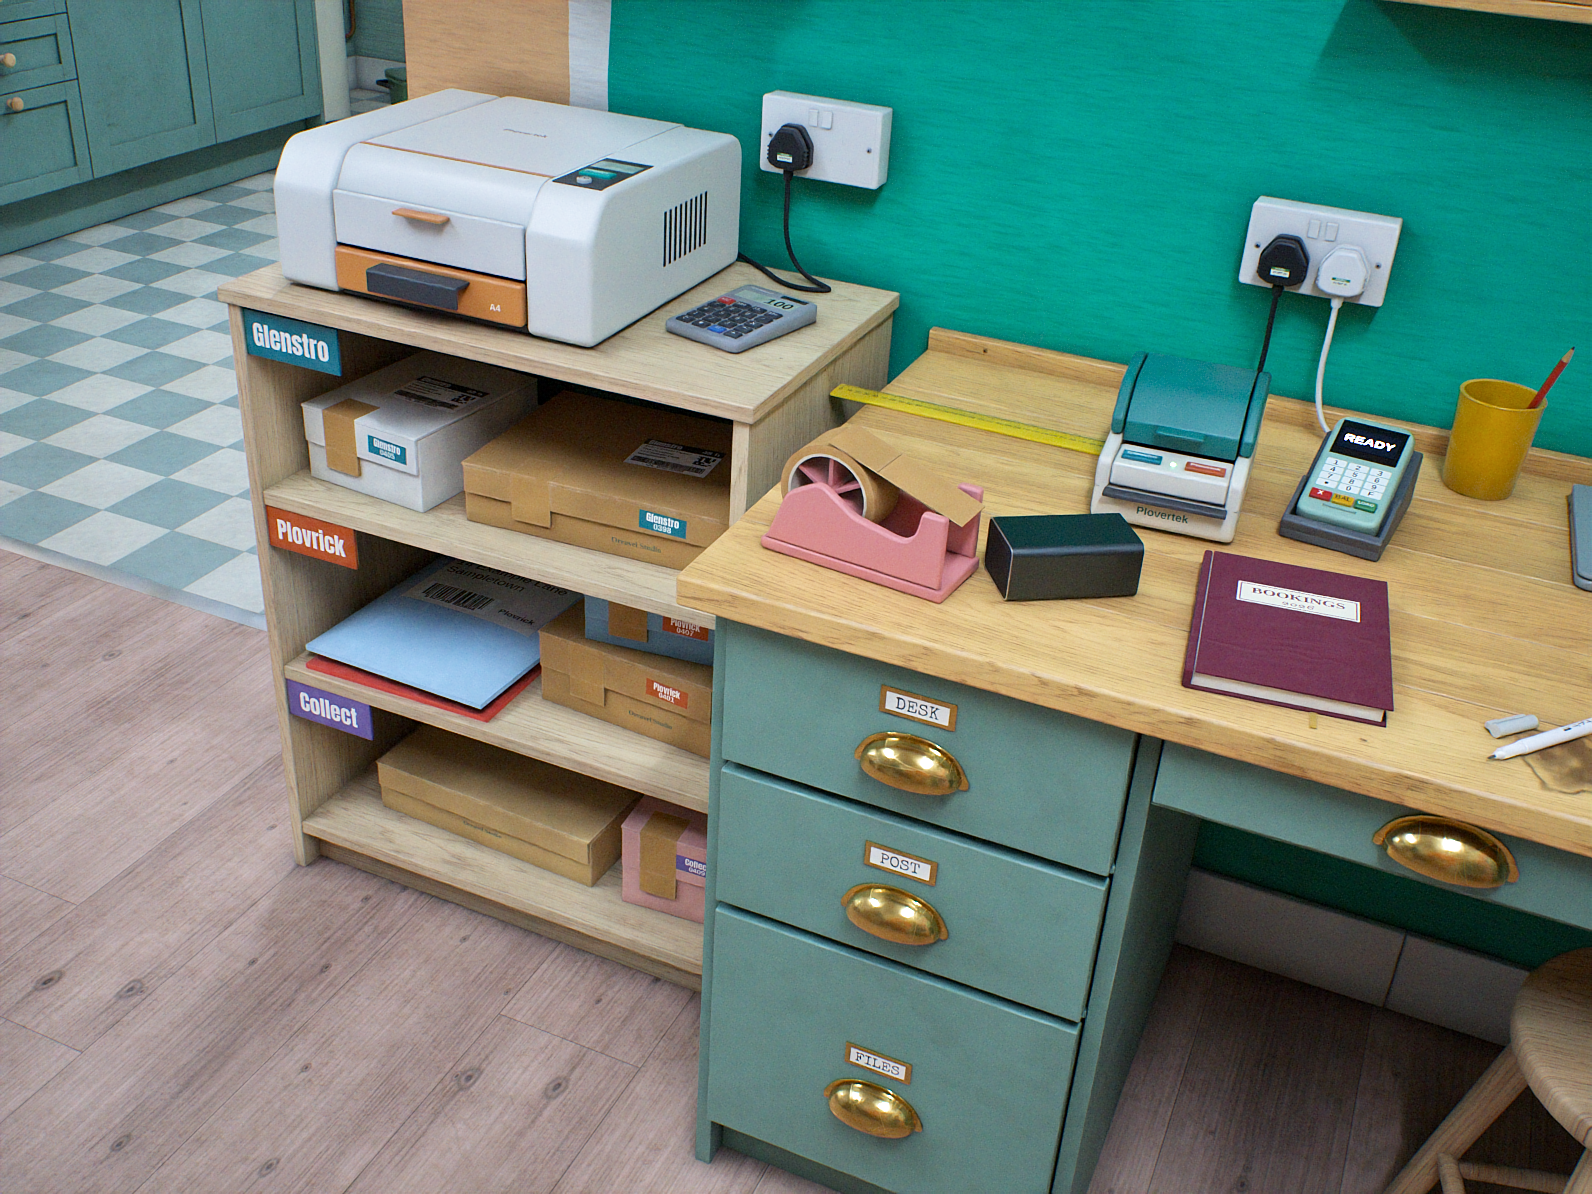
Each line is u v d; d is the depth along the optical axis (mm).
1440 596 1402
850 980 1506
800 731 1401
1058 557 1331
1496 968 1919
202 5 4511
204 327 3816
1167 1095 1862
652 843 1923
